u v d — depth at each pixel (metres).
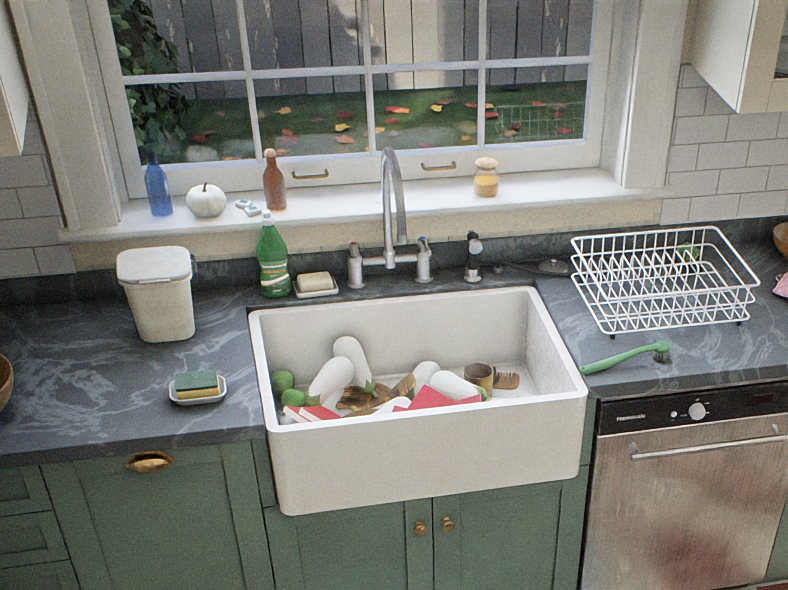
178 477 2.588
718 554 3.258
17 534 2.577
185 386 2.505
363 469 2.639
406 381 2.953
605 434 2.815
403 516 2.857
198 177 2.829
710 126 2.971
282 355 2.938
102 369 2.613
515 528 2.994
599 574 3.178
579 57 2.897
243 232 2.836
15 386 2.547
